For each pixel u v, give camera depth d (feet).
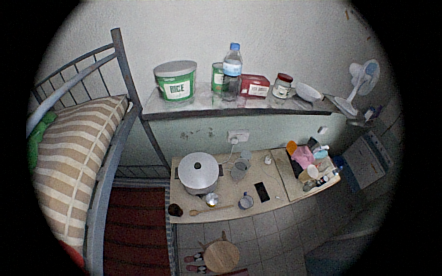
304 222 3.812
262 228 3.860
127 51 1.227
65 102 1.387
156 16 0.991
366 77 1.161
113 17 0.812
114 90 1.602
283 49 1.472
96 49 0.961
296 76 1.835
